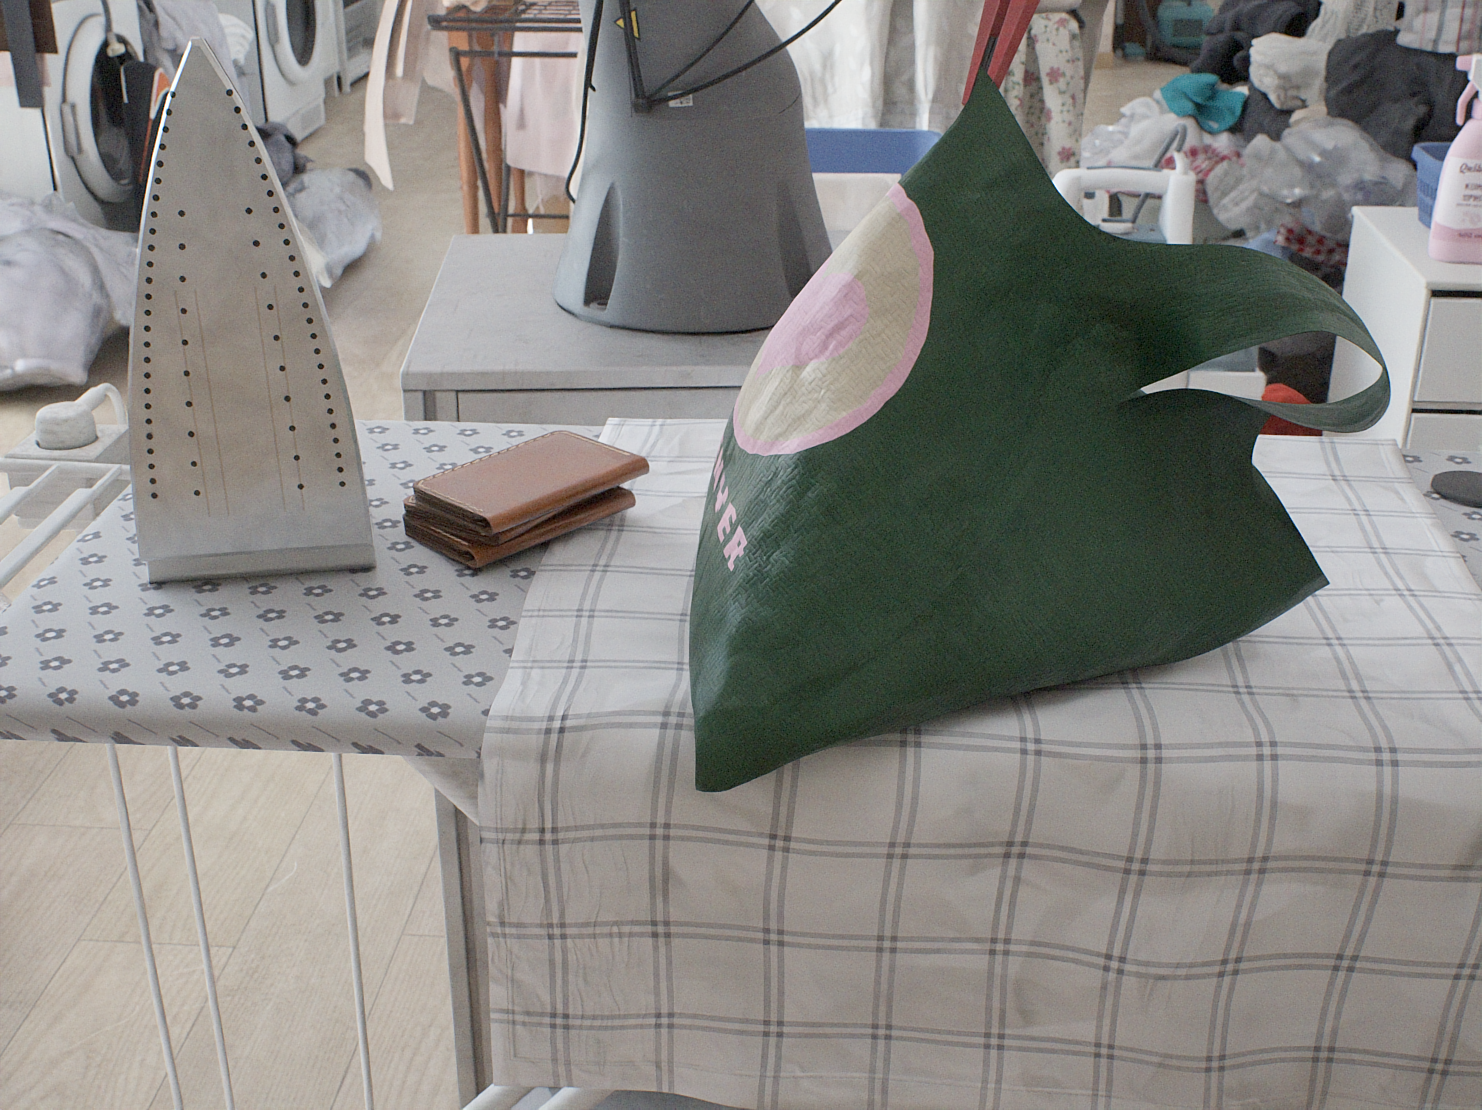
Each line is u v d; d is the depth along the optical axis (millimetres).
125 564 988
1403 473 1105
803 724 780
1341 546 1009
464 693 857
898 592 781
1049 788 820
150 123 4375
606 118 1395
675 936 860
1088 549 829
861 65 2961
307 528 949
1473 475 1090
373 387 3927
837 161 2760
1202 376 2446
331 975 2076
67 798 2419
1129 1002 854
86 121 4298
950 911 849
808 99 3031
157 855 2296
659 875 846
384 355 4128
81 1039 1974
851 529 777
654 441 1151
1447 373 2227
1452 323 2201
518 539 983
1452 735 814
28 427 3702
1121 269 806
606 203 1411
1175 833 815
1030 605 812
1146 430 840
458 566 986
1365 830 806
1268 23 4343
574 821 834
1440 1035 848
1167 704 836
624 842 840
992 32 792
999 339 802
